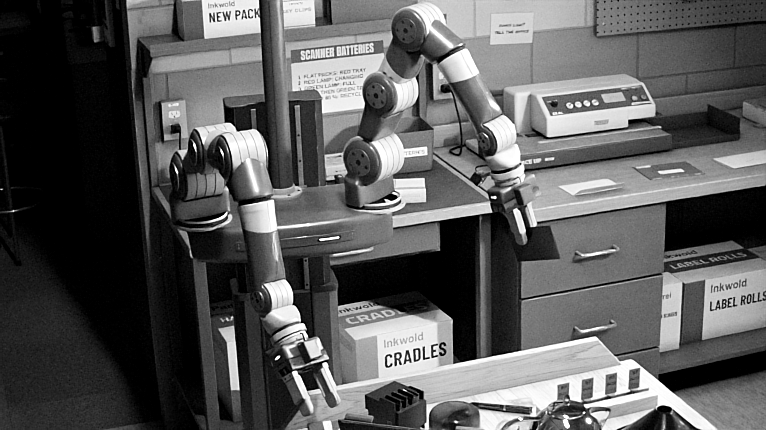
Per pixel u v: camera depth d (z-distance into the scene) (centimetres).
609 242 387.9
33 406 457.0
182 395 426.8
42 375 480.3
